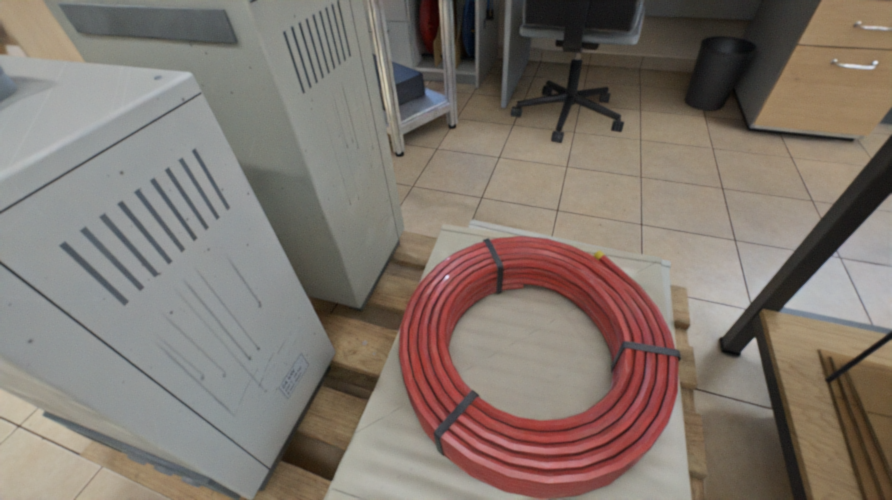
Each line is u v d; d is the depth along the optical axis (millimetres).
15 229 316
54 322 353
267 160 682
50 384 360
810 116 1640
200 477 597
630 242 1335
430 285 708
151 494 864
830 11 1400
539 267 736
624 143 1772
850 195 683
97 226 372
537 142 1813
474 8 2070
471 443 518
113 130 371
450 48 1669
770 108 1666
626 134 1826
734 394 958
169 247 447
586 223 1412
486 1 2074
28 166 317
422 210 1507
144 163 403
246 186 539
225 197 509
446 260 750
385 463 584
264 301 617
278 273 637
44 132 348
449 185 1612
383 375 678
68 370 371
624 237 1353
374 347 933
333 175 742
